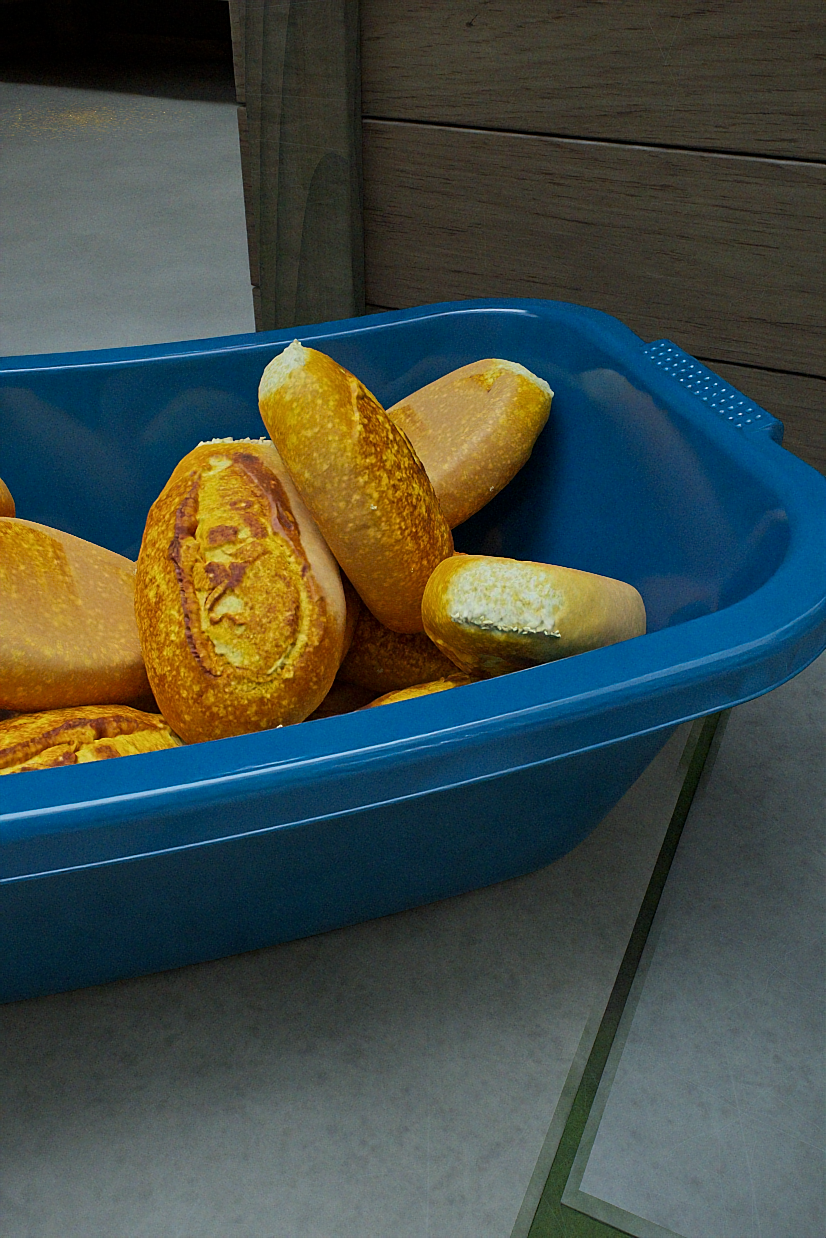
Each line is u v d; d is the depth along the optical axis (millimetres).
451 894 462
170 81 2287
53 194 1501
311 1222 369
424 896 452
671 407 494
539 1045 425
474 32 608
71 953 395
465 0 601
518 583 389
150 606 439
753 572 429
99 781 308
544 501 599
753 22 551
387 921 474
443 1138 394
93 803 301
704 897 487
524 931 471
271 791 313
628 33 577
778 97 565
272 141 670
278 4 623
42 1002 438
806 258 600
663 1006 440
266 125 665
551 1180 386
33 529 459
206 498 448
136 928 393
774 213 594
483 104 627
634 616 433
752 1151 390
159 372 578
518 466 564
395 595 457
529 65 606
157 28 2579
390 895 438
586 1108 409
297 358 422
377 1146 391
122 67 2436
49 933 378
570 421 578
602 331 558
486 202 657
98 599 460
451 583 398
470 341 609
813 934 470
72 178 1578
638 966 460
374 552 439
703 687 349
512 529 623
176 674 427
